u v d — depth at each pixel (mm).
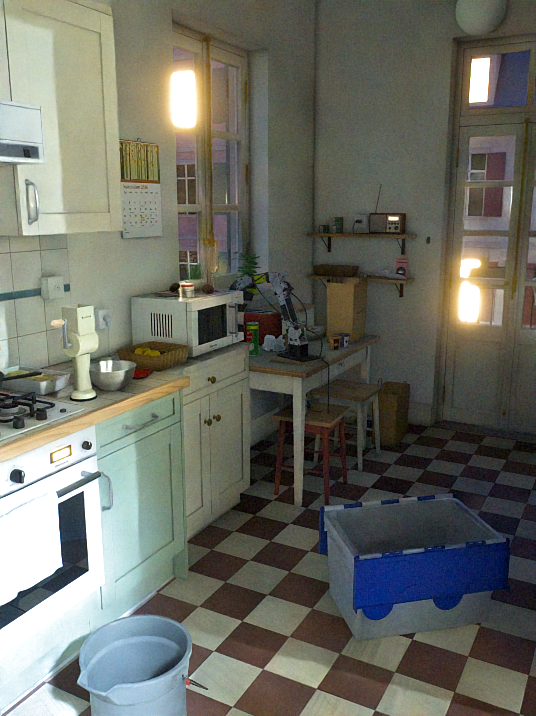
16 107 1974
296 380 3394
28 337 2695
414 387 4838
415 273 4674
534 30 4091
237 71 4137
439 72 4343
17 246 2600
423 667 2314
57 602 2149
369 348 4230
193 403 2997
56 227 2339
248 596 2736
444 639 2463
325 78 4711
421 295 4683
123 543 2463
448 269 4698
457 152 4506
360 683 2238
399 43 4427
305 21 4522
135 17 3060
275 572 2914
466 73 4405
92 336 2299
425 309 4689
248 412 3454
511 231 4452
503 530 3287
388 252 4737
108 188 2549
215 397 3156
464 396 4826
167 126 3345
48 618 2121
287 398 4884
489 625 2545
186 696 2180
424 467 4076
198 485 3119
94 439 2223
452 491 3735
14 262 2596
